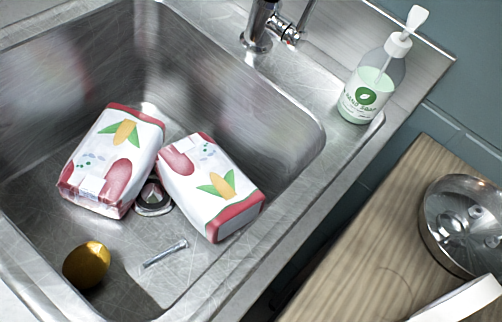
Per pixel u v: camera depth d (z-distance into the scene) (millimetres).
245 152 728
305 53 653
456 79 574
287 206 491
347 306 463
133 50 721
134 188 660
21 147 657
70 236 649
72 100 682
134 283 631
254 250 450
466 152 628
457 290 466
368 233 522
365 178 795
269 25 585
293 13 664
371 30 595
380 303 473
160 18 673
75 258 572
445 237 522
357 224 526
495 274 515
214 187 659
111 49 680
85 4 606
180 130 809
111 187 633
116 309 605
